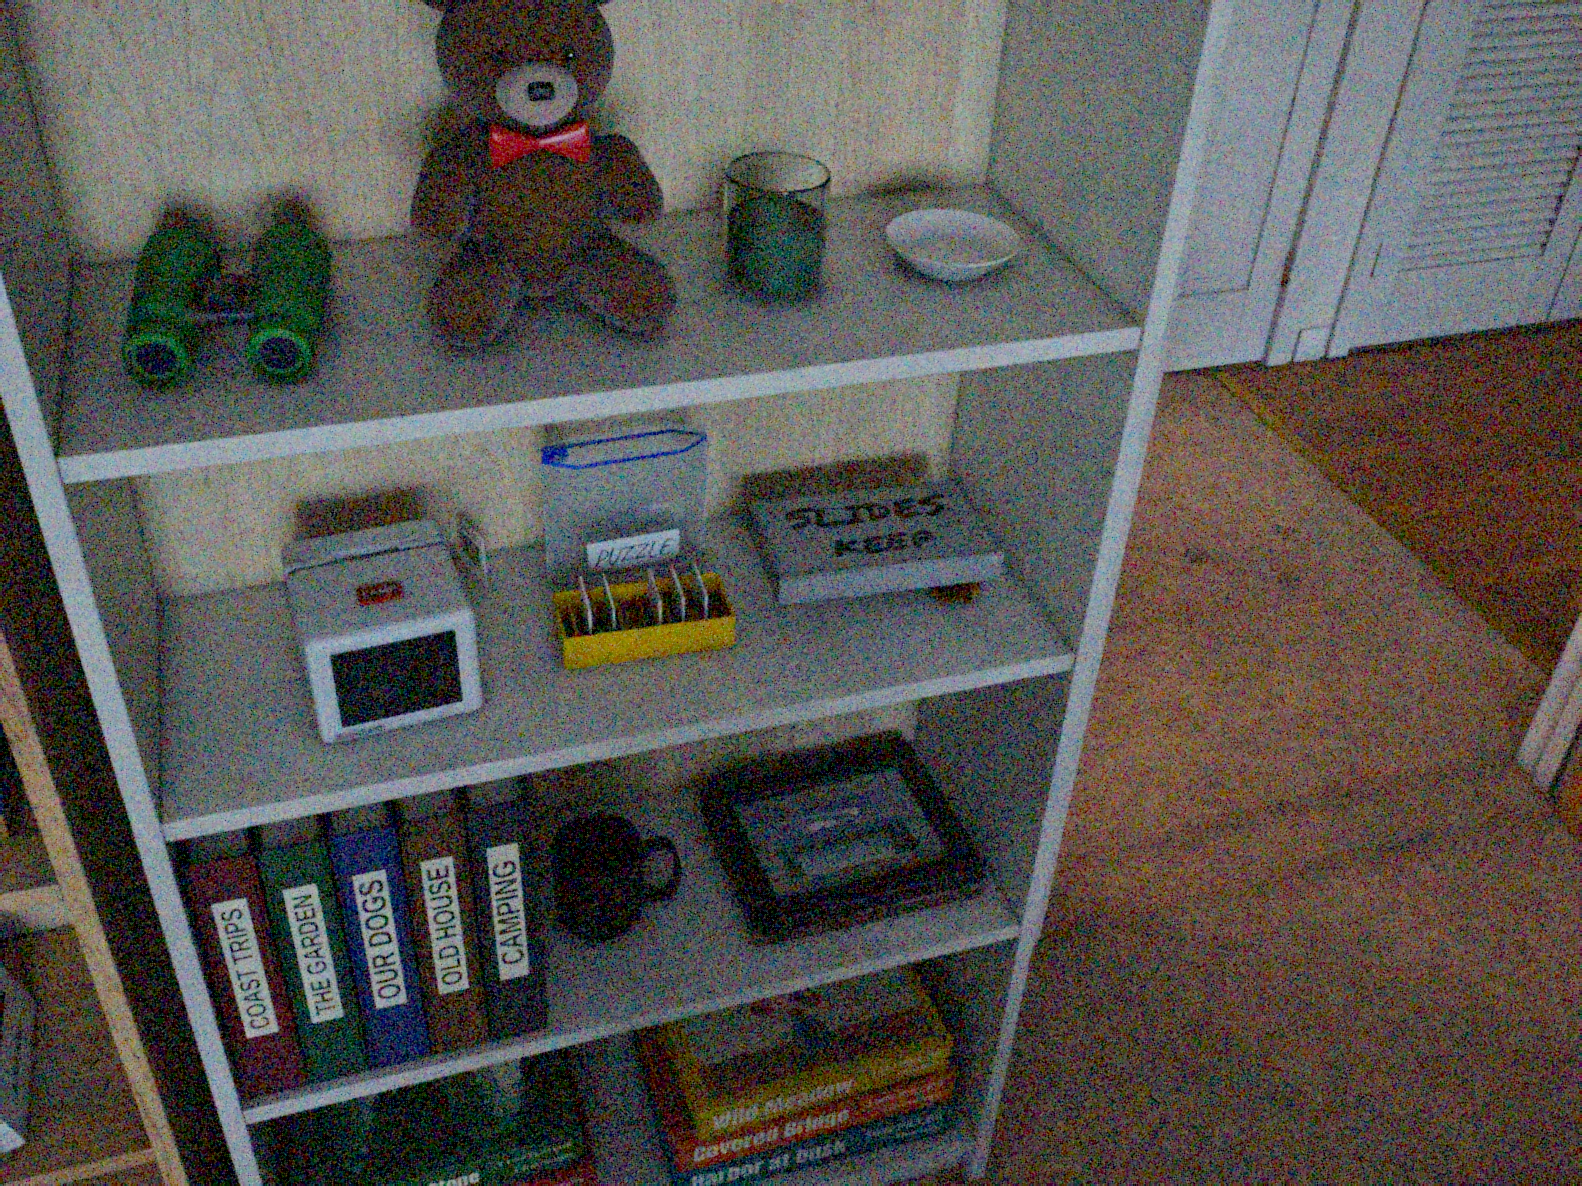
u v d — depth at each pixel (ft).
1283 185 10.754
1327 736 8.235
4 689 3.326
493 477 4.530
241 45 3.610
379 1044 4.476
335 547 4.067
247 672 4.166
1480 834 7.685
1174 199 3.563
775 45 4.031
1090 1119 6.250
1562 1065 6.573
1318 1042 6.612
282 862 3.941
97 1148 4.363
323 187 3.868
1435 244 11.616
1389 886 7.370
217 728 3.982
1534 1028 6.726
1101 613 4.316
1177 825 7.638
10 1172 4.291
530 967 4.491
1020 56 4.155
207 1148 4.977
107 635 3.364
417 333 3.571
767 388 3.522
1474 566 9.604
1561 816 7.716
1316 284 11.382
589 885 4.778
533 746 3.982
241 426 3.203
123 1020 4.020
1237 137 10.407
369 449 4.344
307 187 3.855
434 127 3.869
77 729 3.912
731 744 5.509
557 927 5.006
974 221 4.085
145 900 4.547
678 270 3.910
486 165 3.453
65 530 3.153
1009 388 4.543
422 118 3.846
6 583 3.360
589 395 3.382
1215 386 11.361
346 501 4.418
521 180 3.460
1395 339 11.986
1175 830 7.609
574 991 4.802
